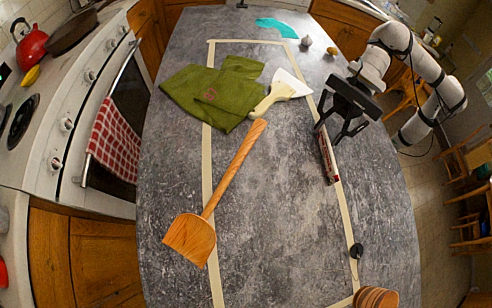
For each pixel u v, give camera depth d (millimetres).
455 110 283
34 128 175
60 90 237
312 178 384
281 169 384
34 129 175
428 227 1133
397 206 380
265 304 257
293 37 644
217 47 546
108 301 320
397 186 408
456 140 1629
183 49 525
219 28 612
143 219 294
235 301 254
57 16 351
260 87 458
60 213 266
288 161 394
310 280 286
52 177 224
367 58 300
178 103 414
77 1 450
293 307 257
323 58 608
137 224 287
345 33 1153
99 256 382
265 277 283
